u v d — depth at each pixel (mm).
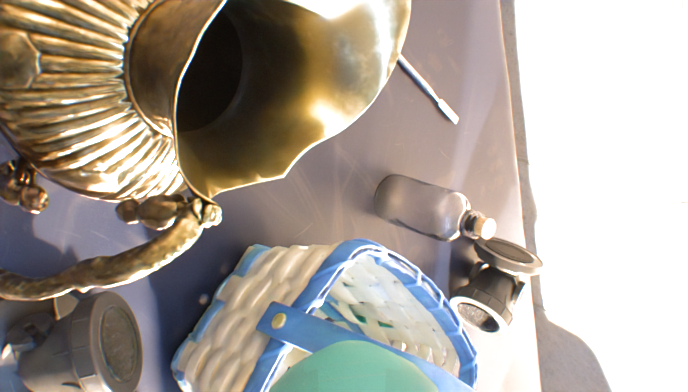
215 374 512
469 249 774
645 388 973
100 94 329
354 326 650
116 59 327
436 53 677
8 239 470
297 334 469
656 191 835
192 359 533
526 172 945
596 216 902
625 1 762
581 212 915
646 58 773
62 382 446
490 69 732
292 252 539
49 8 321
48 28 321
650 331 926
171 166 363
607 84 815
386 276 564
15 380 480
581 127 861
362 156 644
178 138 309
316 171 615
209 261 569
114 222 511
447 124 708
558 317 1021
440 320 589
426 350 634
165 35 312
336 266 498
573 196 912
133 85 329
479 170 756
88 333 435
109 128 337
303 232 622
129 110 335
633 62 784
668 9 737
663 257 866
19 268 478
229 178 318
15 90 330
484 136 748
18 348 447
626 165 843
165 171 363
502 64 742
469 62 711
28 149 345
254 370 480
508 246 772
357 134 635
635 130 817
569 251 955
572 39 819
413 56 658
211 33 441
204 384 515
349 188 644
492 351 837
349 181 642
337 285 598
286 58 351
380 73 339
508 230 811
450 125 711
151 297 544
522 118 911
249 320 518
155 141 348
